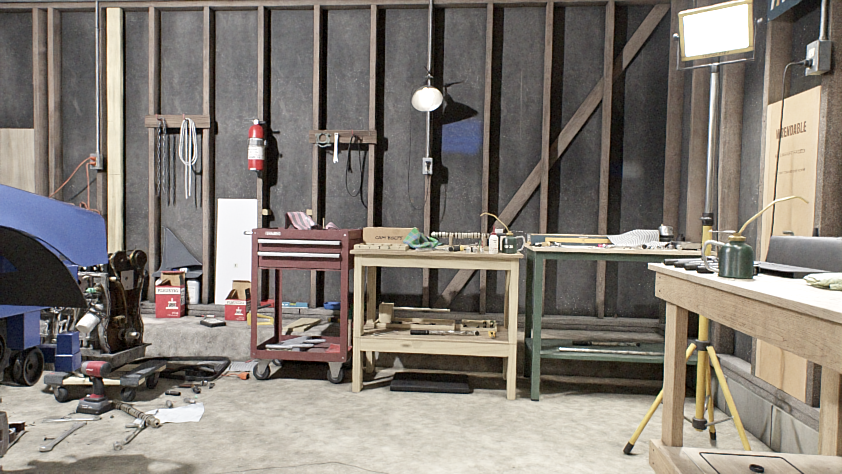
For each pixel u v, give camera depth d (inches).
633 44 148.32
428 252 112.30
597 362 131.18
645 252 108.47
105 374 100.00
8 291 55.56
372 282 129.20
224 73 159.54
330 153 157.69
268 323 143.95
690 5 138.29
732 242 56.13
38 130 161.62
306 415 101.53
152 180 158.96
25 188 165.78
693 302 60.08
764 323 45.62
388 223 156.91
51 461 81.11
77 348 73.09
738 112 110.01
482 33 152.61
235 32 158.79
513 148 153.08
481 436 93.43
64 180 165.20
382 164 156.52
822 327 38.19
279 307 135.84
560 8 150.46
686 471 62.81
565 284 153.22
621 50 149.47
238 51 158.96
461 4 150.20
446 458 84.60
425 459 84.10
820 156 79.63
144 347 112.44
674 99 141.55
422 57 154.33
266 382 120.97
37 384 116.64
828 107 78.52
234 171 160.44
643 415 105.36
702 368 84.87
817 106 80.68
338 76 156.59
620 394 117.83
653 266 71.05
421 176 155.63
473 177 154.29
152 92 157.94
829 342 37.42
